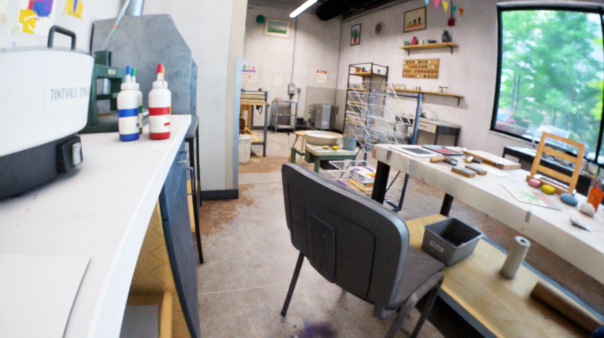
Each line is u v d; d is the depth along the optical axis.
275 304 1.164
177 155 0.794
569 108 11.798
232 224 1.899
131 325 0.441
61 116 0.215
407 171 1.176
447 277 1.090
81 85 0.247
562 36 11.024
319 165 2.713
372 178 1.997
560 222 0.494
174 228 0.630
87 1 0.701
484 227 2.001
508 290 0.913
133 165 0.333
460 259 1.210
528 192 0.757
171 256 0.584
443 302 0.933
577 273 1.064
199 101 1.974
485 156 1.297
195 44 1.806
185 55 1.046
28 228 0.136
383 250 0.500
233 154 2.219
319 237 0.662
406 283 0.697
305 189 0.658
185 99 1.115
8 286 0.072
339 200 0.550
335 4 4.586
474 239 1.176
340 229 0.583
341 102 6.608
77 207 0.192
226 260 1.470
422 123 3.327
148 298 0.549
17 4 0.273
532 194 0.735
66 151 0.241
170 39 0.994
